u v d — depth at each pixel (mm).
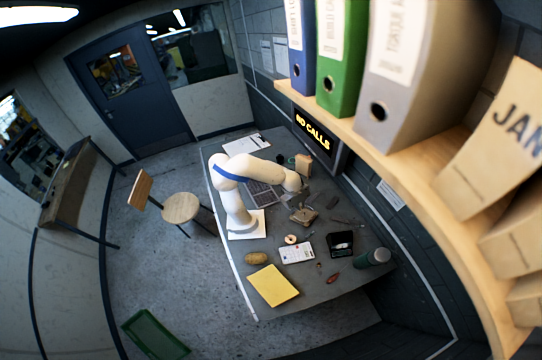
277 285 685
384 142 225
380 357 465
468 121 271
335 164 799
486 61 136
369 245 820
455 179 153
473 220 153
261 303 681
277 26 781
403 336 583
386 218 733
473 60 126
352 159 830
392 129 201
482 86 196
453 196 160
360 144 258
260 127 2505
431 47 97
